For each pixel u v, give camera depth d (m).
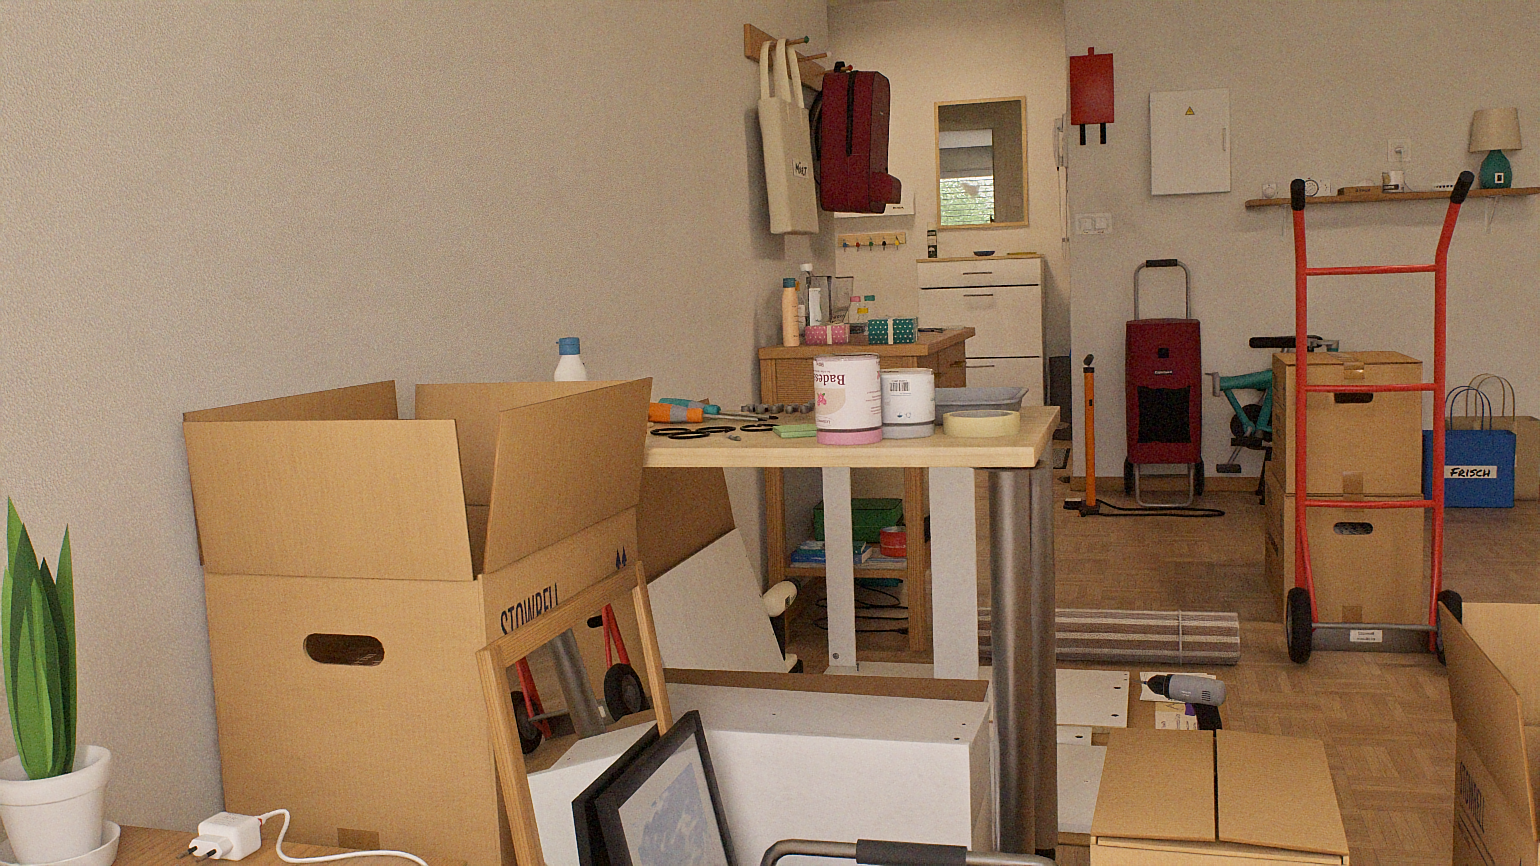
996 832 1.698
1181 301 5.395
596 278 2.419
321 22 1.615
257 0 1.497
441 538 1.279
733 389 3.203
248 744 1.378
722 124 3.139
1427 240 5.121
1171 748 1.468
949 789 1.726
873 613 3.707
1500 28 4.970
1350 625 3.046
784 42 3.380
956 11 7.309
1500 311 5.078
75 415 1.236
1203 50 5.266
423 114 1.844
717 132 3.102
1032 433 1.738
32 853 0.993
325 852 1.045
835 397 1.686
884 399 1.734
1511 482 4.799
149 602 1.327
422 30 1.842
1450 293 5.120
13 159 1.168
